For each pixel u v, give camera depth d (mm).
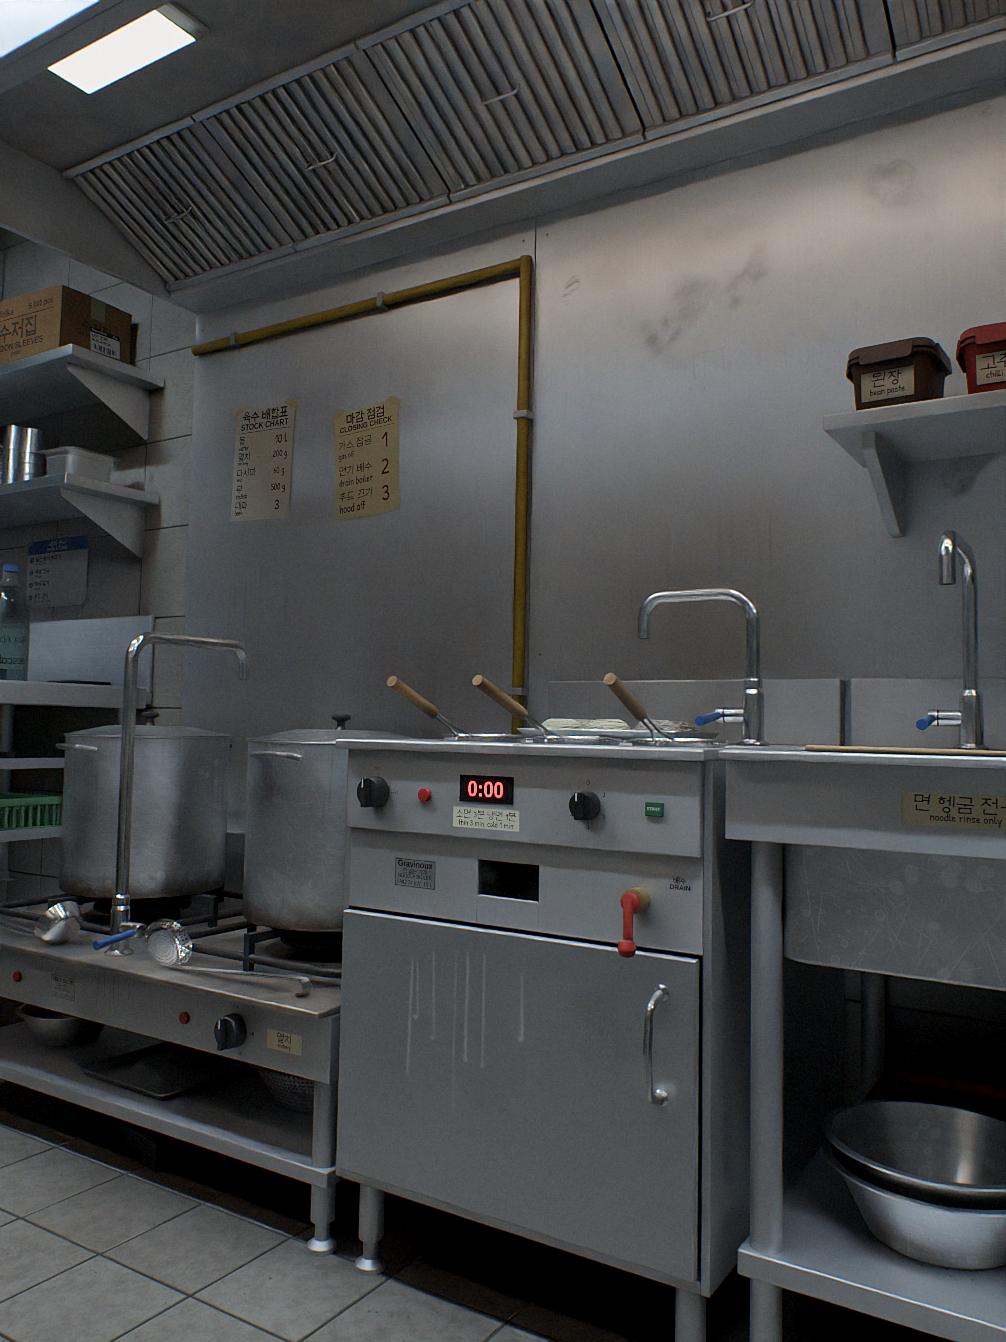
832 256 1899
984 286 1755
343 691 2471
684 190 2070
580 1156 1319
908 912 1169
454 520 2326
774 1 1716
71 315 2797
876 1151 1369
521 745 1390
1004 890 1118
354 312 2502
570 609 2150
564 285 2208
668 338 2068
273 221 2442
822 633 1865
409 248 2424
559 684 2112
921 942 1160
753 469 1955
